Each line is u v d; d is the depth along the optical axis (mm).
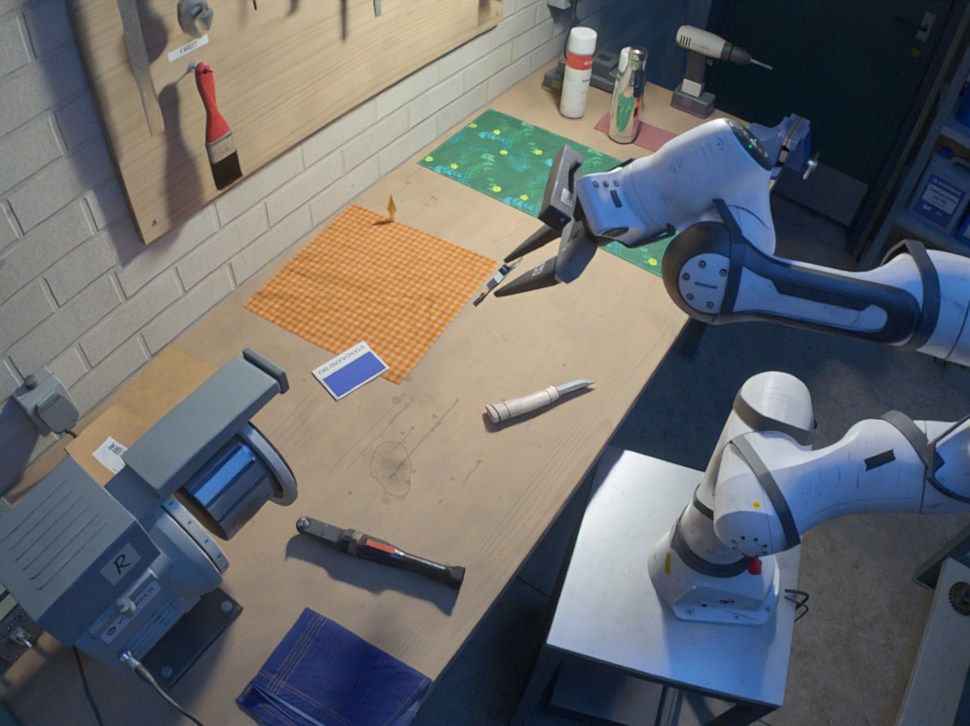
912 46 2340
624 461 1224
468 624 958
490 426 1174
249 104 1105
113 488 738
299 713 852
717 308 668
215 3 934
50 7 730
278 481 887
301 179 1348
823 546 2036
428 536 1041
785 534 740
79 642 663
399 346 1271
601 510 1160
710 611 1043
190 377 1194
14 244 858
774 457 777
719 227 653
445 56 1549
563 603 1054
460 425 1171
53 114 818
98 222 977
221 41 984
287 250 1420
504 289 880
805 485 747
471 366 1252
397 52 1366
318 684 879
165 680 856
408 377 1228
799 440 798
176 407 793
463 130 1730
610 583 1078
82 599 640
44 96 791
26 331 942
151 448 754
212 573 790
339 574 993
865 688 1743
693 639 1022
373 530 1041
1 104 741
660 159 723
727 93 2977
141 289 1120
